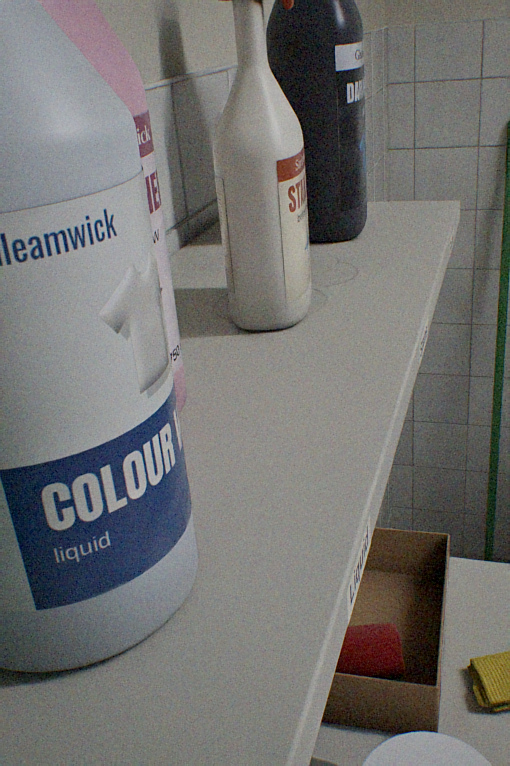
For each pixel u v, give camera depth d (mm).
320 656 250
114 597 243
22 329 199
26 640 241
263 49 467
